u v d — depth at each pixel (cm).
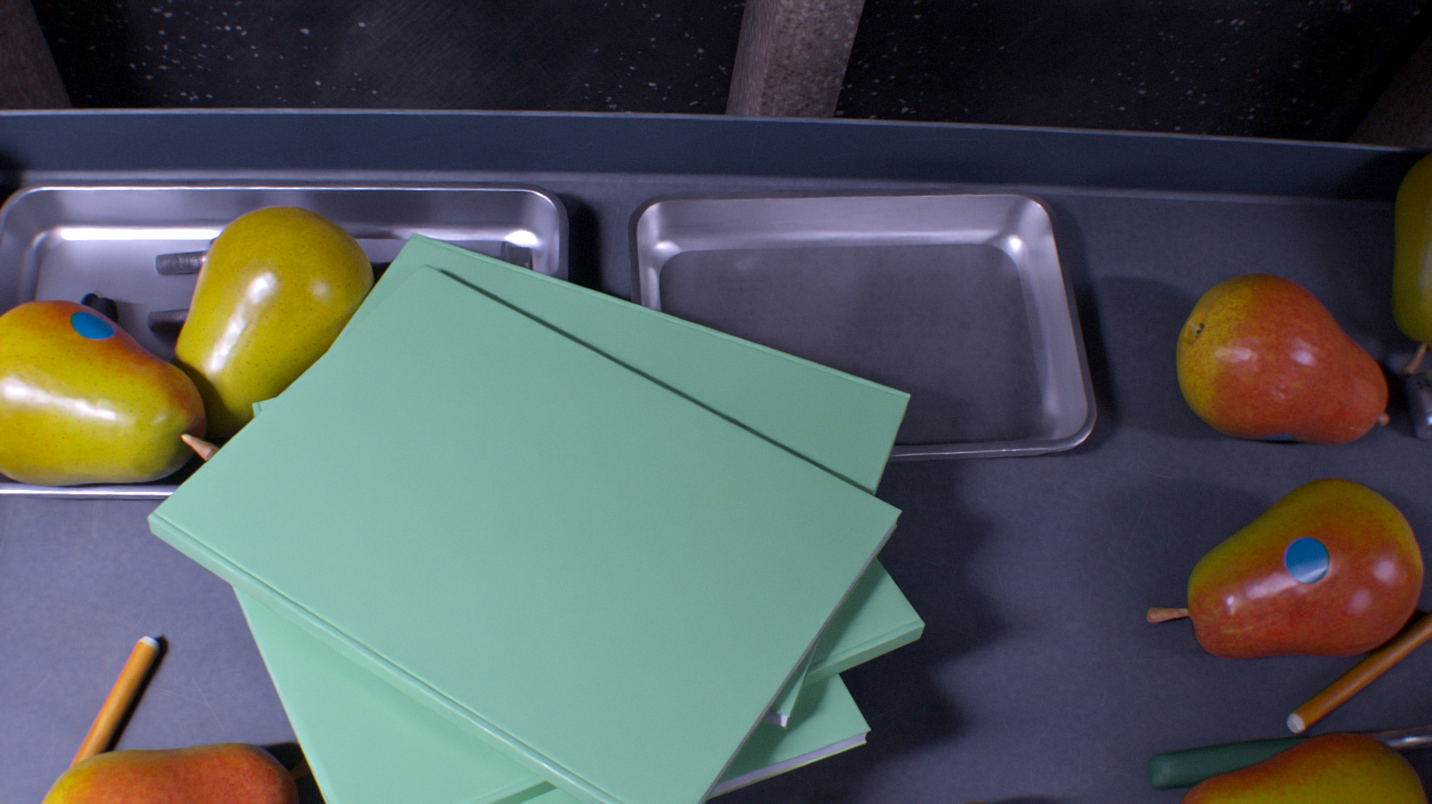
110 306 72.6
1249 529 70.2
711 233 78.0
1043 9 89.0
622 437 64.2
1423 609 74.2
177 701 67.2
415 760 55.8
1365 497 68.2
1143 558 74.0
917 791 68.7
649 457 63.7
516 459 62.9
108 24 87.2
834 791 68.4
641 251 76.4
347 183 74.7
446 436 63.3
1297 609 67.6
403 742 56.2
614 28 90.0
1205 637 69.8
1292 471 76.5
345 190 74.7
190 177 77.5
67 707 66.6
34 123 73.2
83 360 63.3
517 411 64.5
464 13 88.2
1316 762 64.1
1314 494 69.1
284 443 62.2
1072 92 96.6
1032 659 71.5
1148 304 79.5
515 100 95.9
